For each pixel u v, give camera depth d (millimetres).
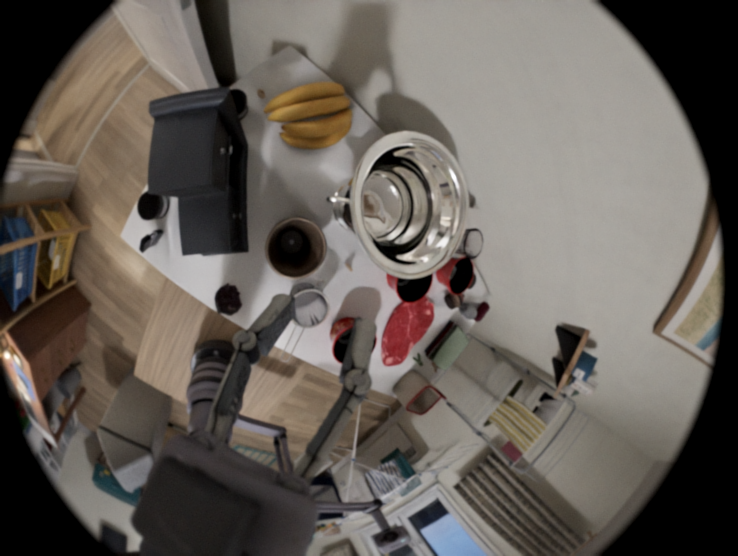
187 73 358
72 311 485
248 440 1475
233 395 69
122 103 435
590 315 362
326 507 361
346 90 395
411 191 371
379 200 418
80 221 525
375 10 155
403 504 1303
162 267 344
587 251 268
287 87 334
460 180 288
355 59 286
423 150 261
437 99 283
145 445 532
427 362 778
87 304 635
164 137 146
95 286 680
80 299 588
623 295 219
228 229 295
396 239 377
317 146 384
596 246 238
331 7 169
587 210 214
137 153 635
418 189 346
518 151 257
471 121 278
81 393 579
